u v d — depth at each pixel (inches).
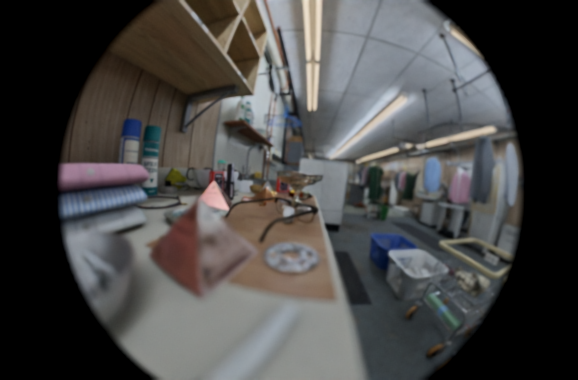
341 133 171.40
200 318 2.68
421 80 45.54
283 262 6.19
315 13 22.82
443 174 117.26
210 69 15.27
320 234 10.15
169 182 18.23
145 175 6.89
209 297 3.57
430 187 92.87
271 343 2.17
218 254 4.91
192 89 19.90
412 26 20.17
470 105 39.32
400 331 22.27
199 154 29.80
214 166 36.49
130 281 2.69
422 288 31.76
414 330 20.80
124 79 8.46
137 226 6.50
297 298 4.19
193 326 2.34
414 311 25.04
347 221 134.01
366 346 20.70
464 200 71.52
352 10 23.45
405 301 33.23
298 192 17.24
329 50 46.74
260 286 4.56
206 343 1.99
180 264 4.03
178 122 21.67
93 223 3.26
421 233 98.53
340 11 25.11
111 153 10.13
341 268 57.96
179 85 17.67
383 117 96.59
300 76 70.54
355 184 217.74
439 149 115.42
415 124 96.20
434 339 14.85
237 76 17.91
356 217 150.83
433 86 44.95
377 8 19.39
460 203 75.72
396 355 15.51
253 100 53.59
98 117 6.88
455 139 73.18
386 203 238.78
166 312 2.39
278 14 29.30
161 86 15.25
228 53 20.63
